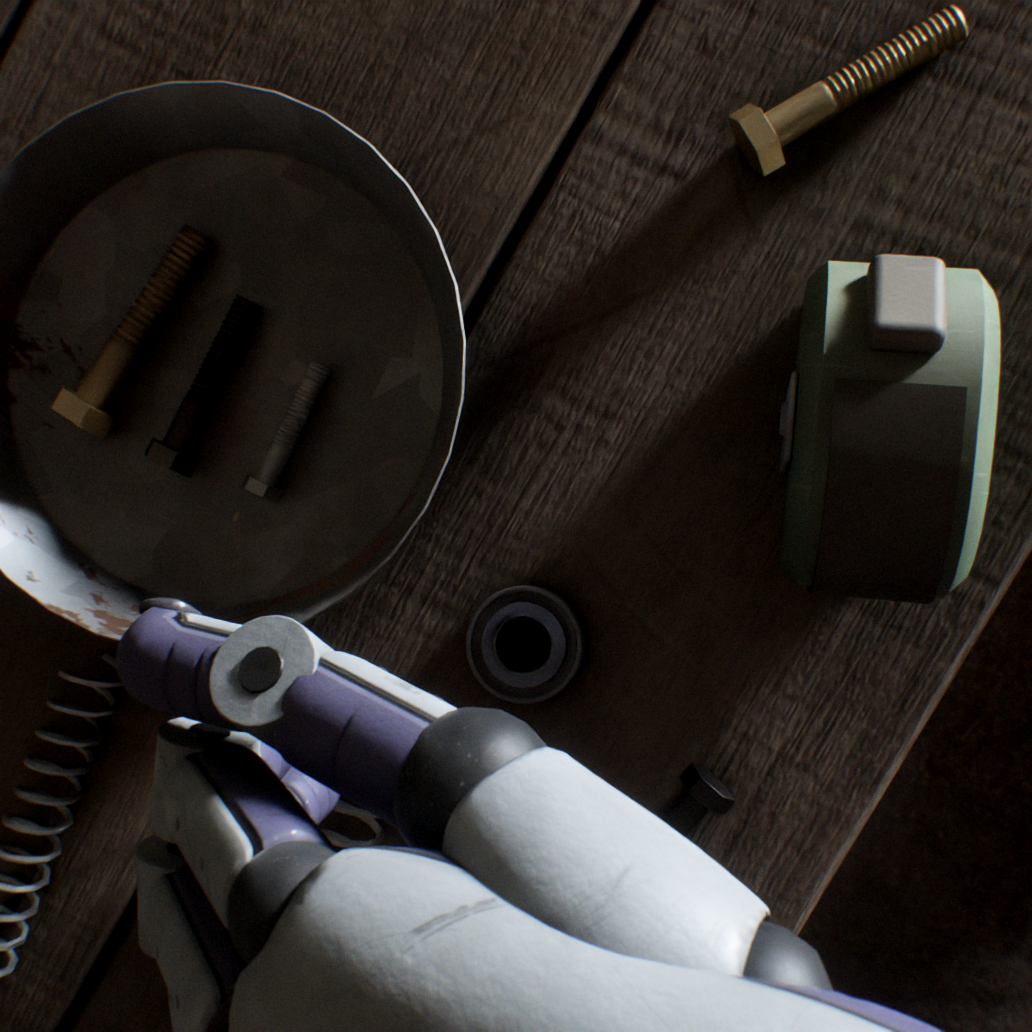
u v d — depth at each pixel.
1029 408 0.350
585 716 0.366
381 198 0.366
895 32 0.356
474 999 0.166
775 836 0.358
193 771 0.222
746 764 0.359
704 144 0.364
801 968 0.172
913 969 1.221
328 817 0.377
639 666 0.364
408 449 0.372
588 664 0.366
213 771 0.220
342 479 0.375
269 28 0.383
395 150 0.377
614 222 0.367
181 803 0.219
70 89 0.392
